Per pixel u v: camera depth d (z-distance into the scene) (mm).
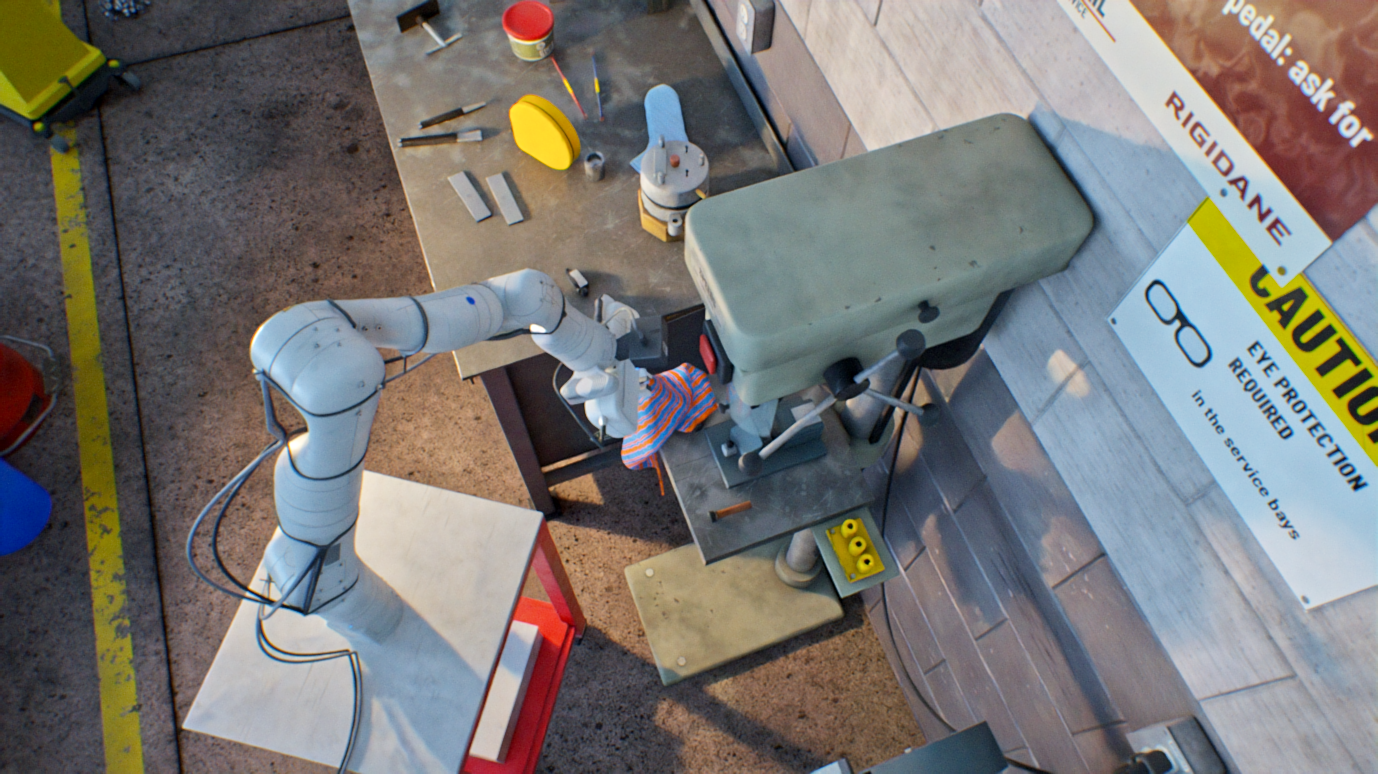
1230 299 870
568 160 1822
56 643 2313
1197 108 836
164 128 3064
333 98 3143
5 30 2763
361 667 1410
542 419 2092
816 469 1463
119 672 2284
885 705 2288
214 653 2309
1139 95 898
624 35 2067
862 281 960
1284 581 922
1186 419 980
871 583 1404
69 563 2403
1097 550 1232
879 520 2050
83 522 2453
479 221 1825
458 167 1886
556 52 2038
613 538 2465
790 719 2268
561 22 2080
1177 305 939
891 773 1200
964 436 1510
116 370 2658
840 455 1475
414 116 1945
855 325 980
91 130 3052
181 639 2322
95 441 2557
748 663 2326
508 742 2001
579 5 2106
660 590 2359
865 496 1444
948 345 1224
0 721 2229
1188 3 811
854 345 1077
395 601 1410
